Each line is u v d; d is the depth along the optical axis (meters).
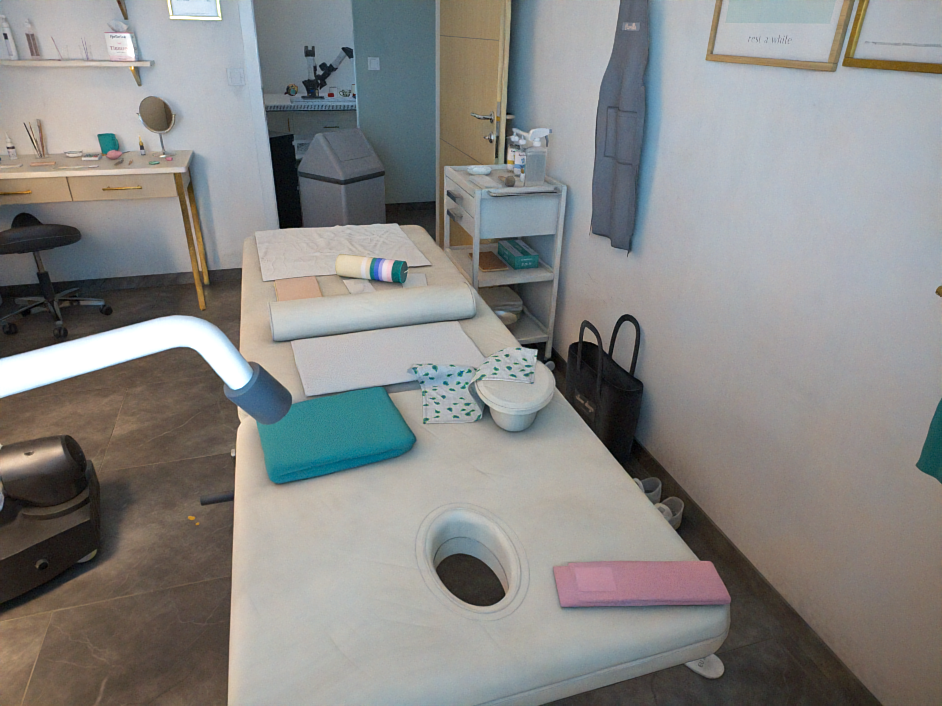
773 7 1.452
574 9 2.358
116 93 3.188
